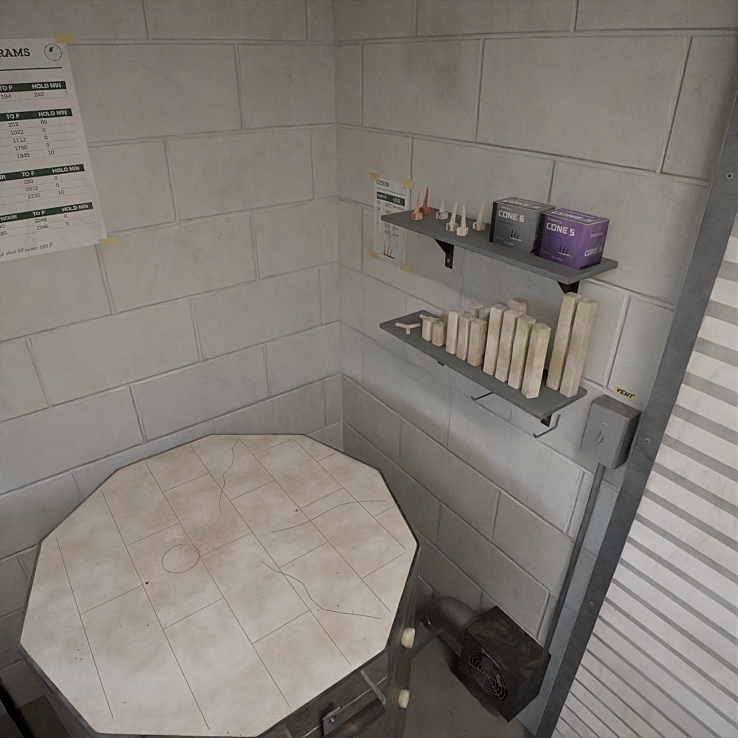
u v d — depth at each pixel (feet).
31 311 4.008
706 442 2.813
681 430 2.911
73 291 4.135
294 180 4.886
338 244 5.465
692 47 2.436
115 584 3.240
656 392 2.914
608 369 3.352
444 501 5.287
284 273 5.227
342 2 4.317
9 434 4.268
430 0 3.595
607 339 3.295
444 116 3.819
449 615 5.227
